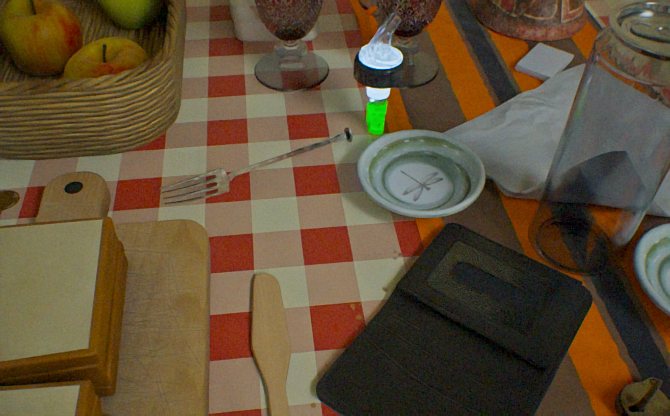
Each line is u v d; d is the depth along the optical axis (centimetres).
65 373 32.5
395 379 37.1
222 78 59.5
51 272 35.4
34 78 58.0
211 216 47.0
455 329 39.7
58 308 33.7
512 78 59.4
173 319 38.5
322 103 56.7
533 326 39.3
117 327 36.4
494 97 57.3
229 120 55.0
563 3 62.1
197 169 50.6
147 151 52.1
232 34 65.0
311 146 51.1
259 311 40.5
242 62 61.4
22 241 37.0
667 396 36.9
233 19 62.2
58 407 29.7
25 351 31.8
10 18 54.4
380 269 43.5
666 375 37.8
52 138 49.2
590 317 40.7
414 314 40.4
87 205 45.3
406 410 35.7
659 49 30.7
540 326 39.3
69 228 37.7
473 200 44.8
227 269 43.5
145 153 52.0
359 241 45.3
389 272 43.3
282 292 42.1
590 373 37.9
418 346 38.8
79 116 47.7
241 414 36.1
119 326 37.4
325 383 36.9
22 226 37.8
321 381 36.9
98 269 35.5
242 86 58.6
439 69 60.4
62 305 33.8
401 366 37.7
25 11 55.8
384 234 45.8
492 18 64.9
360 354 38.3
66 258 36.1
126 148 51.3
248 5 60.8
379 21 66.5
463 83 58.8
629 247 44.9
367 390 36.6
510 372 37.6
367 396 36.3
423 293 41.0
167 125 52.9
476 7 67.2
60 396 30.1
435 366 37.8
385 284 42.6
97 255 36.2
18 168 50.7
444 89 58.1
